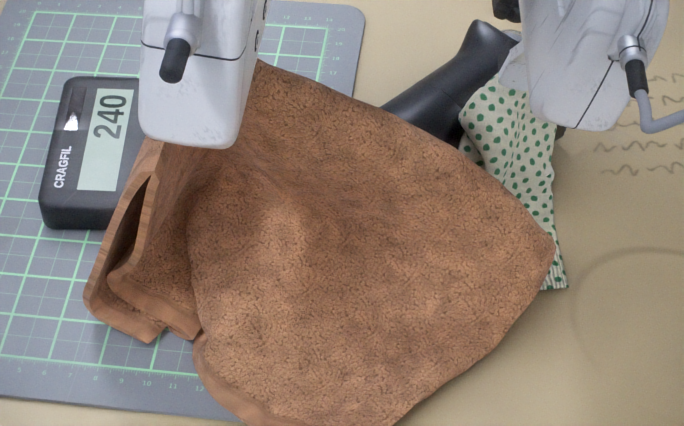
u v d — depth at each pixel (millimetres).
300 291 704
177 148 651
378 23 874
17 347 715
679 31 866
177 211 736
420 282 711
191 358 709
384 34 868
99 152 777
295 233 719
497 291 704
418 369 688
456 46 860
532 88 636
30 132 815
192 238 717
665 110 821
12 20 881
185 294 716
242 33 505
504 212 688
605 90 614
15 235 764
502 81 710
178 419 688
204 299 699
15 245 759
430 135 679
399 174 671
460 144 746
